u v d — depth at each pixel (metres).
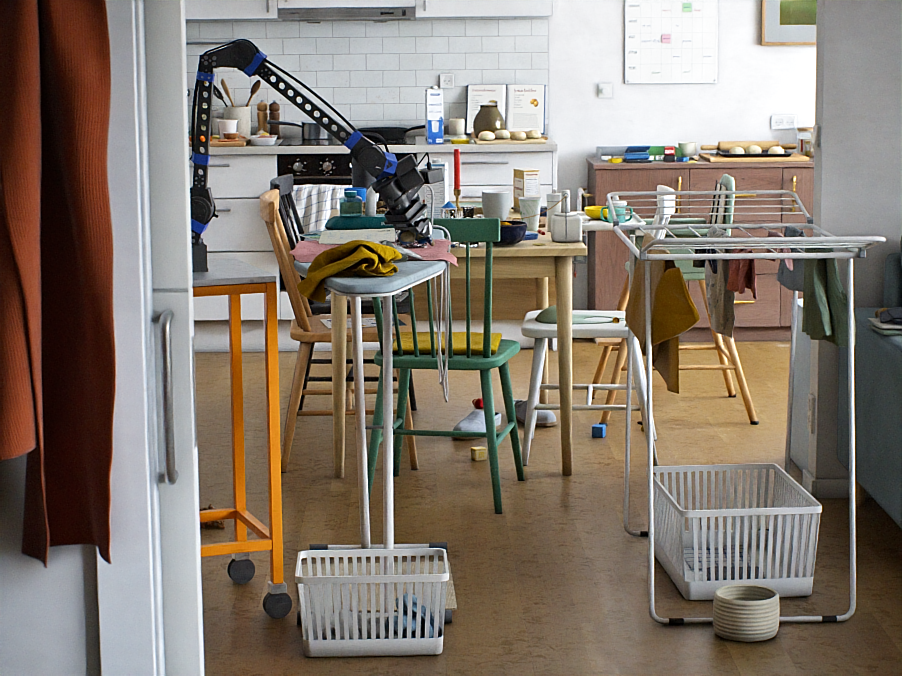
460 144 8.813
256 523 5.220
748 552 5.651
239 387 5.317
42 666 2.548
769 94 9.374
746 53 9.342
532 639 4.912
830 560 5.576
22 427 2.362
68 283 2.431
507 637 4.929
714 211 7.537
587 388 7.052
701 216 9.029
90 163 2.345
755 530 5.185
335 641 4.777
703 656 4.771
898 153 6.118
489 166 8.821
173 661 2.591
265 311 4.974
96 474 2.444
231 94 9.319
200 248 5.022
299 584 4.817
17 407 2.356
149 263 2.487
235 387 5.313
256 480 6.572
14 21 2.307
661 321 4.999
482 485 6.479
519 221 6.567
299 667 4.718
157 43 2.468
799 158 9.016
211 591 5.334
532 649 4.836
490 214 7.258
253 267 5.110
